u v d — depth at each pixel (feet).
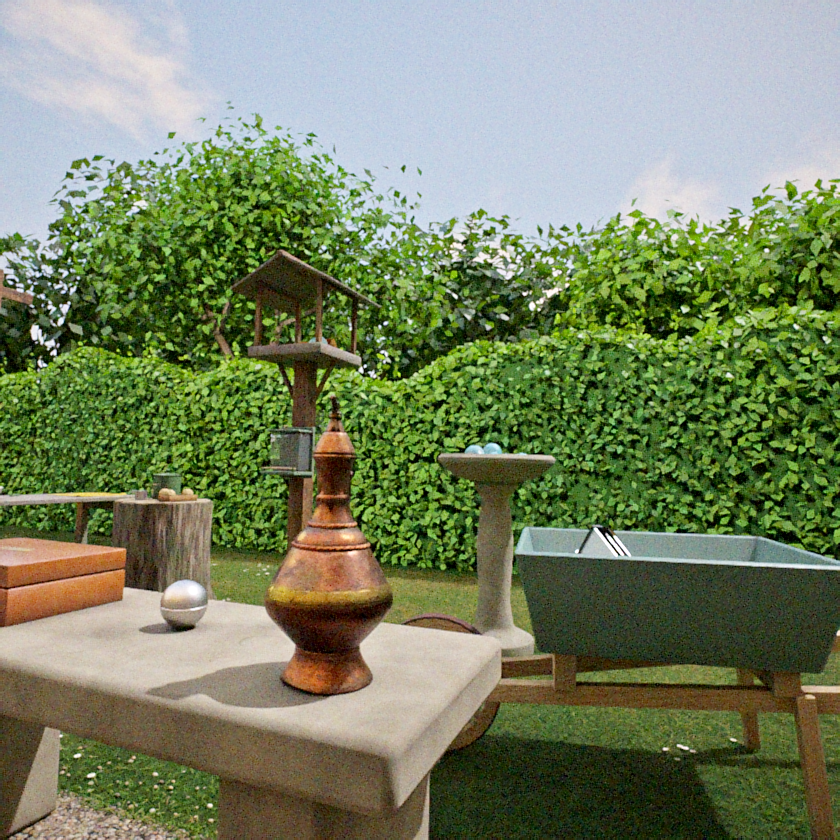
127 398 18.589
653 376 13.371
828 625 3.818
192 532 9.711
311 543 2.342
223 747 2.079
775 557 4.975
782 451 12.171
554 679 4.484
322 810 2.083
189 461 17.510
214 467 17.568
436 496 14.188
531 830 3.918
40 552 3.467
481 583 7.921
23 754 3.765
